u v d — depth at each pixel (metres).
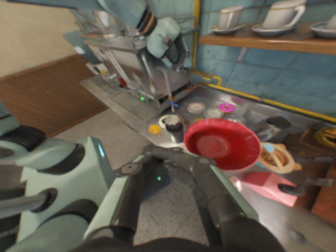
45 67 1.260
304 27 0.266
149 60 0.393
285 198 0.286
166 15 0.531
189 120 0.656
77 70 1.469
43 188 0.385
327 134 0.390
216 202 0.061
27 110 1.420
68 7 0.205
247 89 0.569
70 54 1.319
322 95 0.399
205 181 0.078
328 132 0.388
